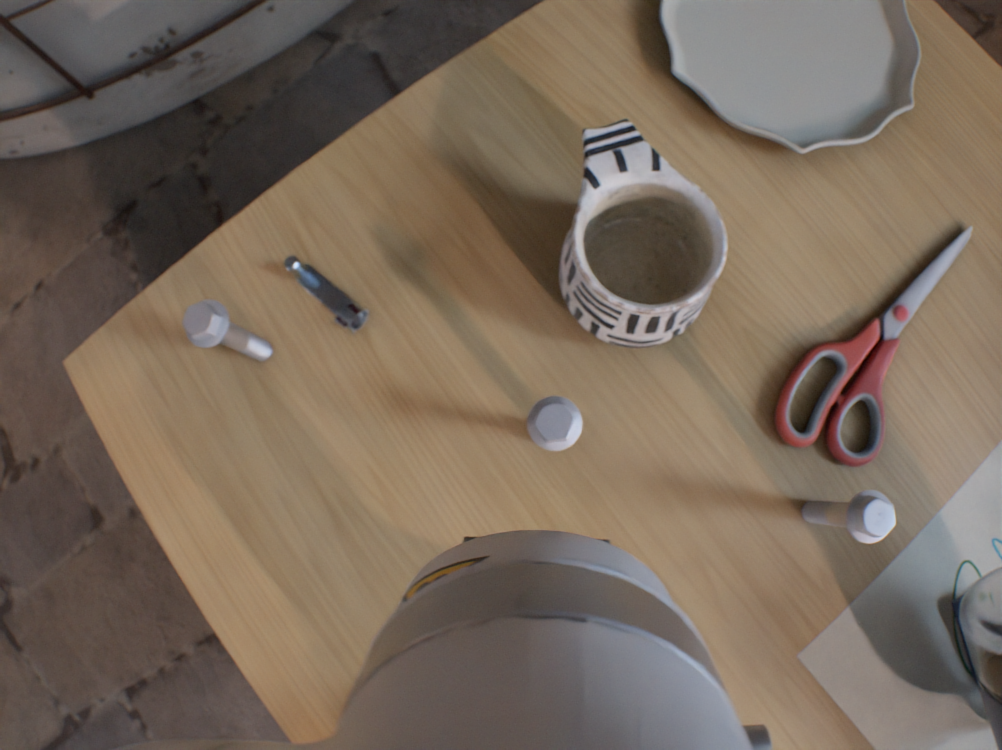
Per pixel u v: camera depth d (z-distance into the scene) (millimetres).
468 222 443
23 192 1305
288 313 442
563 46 461
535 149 449
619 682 87
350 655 402
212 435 432
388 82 1274
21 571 1163
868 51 437
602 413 416
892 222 422
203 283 451
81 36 1026
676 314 354
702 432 410
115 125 1286
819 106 432
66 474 1189
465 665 93
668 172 356
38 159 1316
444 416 423
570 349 424
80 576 1153
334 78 1282
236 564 417
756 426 408
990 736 361
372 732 85
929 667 372
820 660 380
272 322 442
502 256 437
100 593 1144
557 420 325
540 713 79
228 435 431
